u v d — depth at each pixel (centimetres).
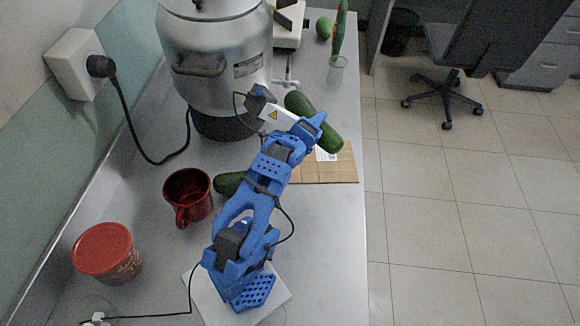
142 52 75.8
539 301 146.2
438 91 217.5
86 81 52.2
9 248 45.8
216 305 55.0
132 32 70.7
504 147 204.2
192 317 54.6
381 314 139.5
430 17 266.9
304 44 107.0
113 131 67.7
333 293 58.2
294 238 64.3
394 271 151.4
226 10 54.7
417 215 170.7
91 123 60.4
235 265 38.0
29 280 49.4
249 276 52.5
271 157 44.0
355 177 73.9
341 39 94.5
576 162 199.3
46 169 50.9
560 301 146.6
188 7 54.2
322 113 55.8
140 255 58.8
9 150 44.1
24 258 48.6
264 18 60.5
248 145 78.7
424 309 141.6
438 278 150.4
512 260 157.7
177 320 54.2
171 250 61.6
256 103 48.9
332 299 57.5
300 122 52.7
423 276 150.7
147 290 56.9
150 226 64.4
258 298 54.4
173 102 86.8
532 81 231.3
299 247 63.2
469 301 144.7
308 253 62.6
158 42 83.0
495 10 148.7
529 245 163.1
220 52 57.3
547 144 207.7
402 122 213.7
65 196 55.8
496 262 156.7
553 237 166.6
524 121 220.1
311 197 70.5
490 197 180.1
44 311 52.3
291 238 64.3
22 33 44.3
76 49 49.3
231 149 77.7
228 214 40.4
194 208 60.9
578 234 168.4
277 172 42.4
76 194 58.5
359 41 271.5
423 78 229.8
